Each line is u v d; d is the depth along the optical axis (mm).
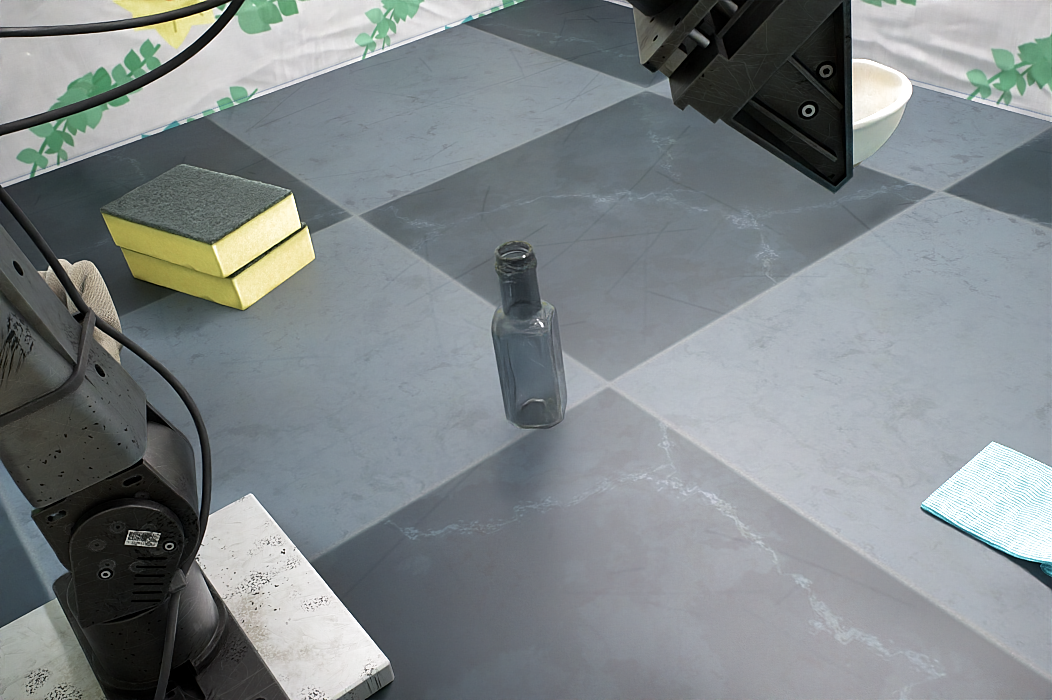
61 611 623
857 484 650
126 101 1224
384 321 865
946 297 797
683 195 977
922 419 691
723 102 416
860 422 695
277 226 912
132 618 524
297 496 704
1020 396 697
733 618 579
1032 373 714
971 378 718
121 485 483
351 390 793
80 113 1199
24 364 434
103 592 503
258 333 874
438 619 604
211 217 890
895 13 1089
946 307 786
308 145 1177
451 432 739
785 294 826
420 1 1399
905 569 592
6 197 453
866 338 768
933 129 1022
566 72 1260
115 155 1220
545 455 707
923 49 1081
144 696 551
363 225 1007
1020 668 533
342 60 1367
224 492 717
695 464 682
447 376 793
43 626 615
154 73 483
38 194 1156
